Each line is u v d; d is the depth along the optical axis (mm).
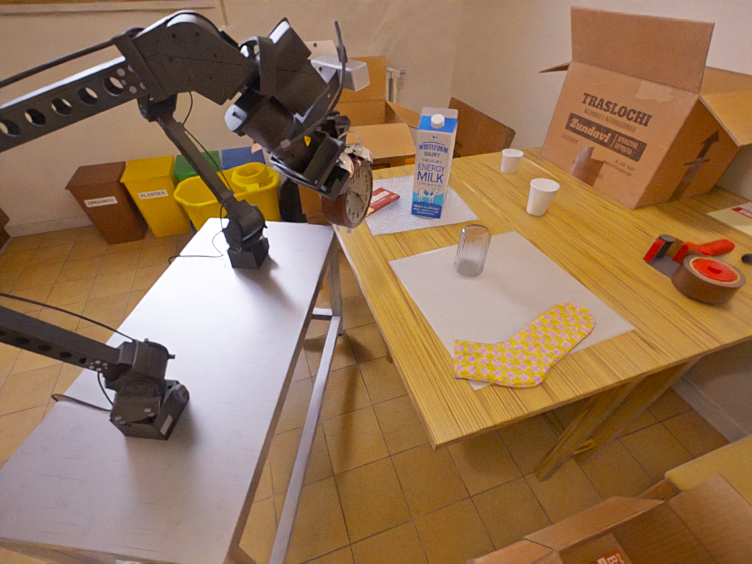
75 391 768
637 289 747
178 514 596
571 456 1087
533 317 689
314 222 1558
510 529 1061
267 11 1893
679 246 798
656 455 1220
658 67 833
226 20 1842
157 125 2070
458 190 1075
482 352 618
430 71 2357
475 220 947
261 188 1762
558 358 610
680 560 569
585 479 1163
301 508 1103
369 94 1585
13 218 2147
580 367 604
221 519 591
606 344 640
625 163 975
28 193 2088
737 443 790
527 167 1195
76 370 1479
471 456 1218
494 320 684
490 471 1182
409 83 2365
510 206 1003
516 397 563
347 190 533
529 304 715
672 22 748
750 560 475
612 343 642
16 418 1323
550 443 1251
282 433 1279
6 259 2036
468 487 1146
